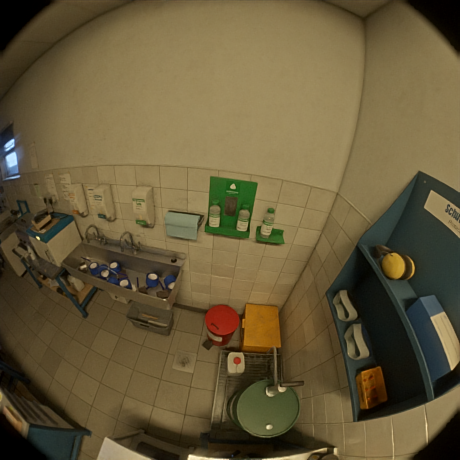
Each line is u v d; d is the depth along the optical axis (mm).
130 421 728
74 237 1348
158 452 443
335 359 654
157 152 974
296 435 565
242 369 1096
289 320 1446
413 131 337
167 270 1401
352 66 526
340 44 456
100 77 650
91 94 716
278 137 868
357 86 594
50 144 904
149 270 1428
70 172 1067
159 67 662
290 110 771
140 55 598
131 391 994
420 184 349
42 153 946
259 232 1204
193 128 882
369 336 490
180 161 1000
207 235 1289
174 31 515
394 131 447
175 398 1051
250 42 560
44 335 1040
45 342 981
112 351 1281
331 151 861
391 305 431
